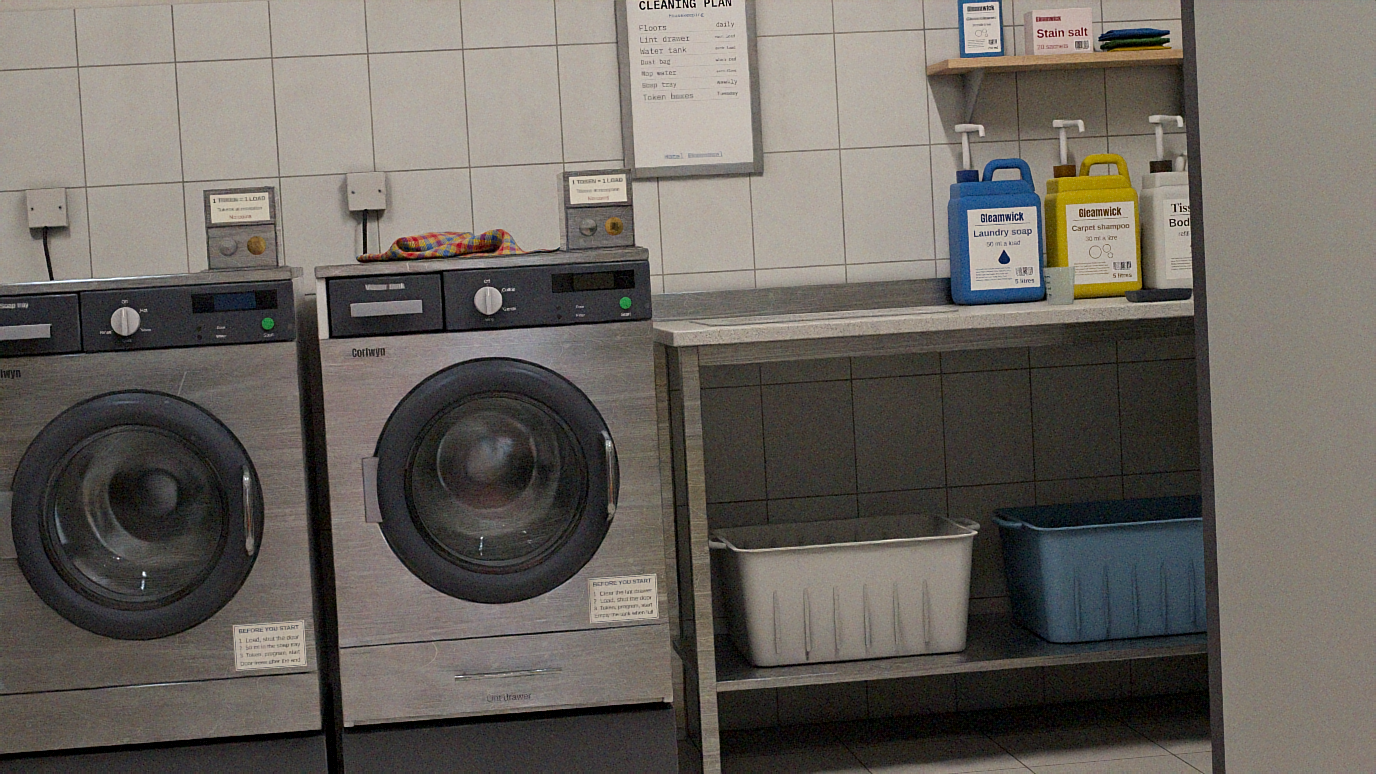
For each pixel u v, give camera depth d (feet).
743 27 16.548
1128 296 15.346
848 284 16.709
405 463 14.164
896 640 15.281
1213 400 5.039
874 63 16.705
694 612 14.750
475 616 14.399
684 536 16.702
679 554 16.704
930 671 15.025
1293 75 4.434
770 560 15.127
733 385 16.692
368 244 16.310
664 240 16.576
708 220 16.609
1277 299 4.599
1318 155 4.329
